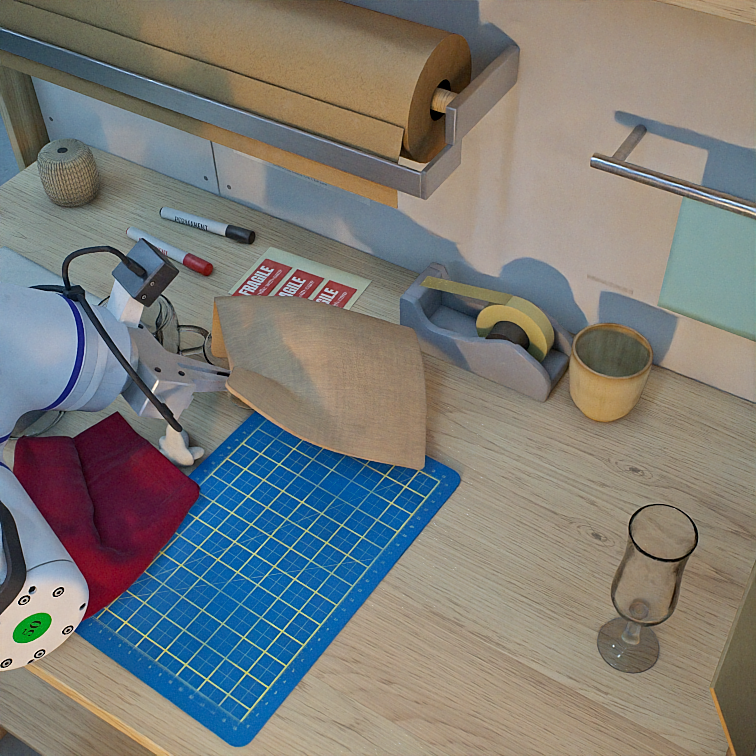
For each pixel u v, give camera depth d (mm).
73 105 1479
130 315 898
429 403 1157
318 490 1074
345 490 1073
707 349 1136
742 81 919
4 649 754
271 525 1045
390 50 950
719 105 945
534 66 1025
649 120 994
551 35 992
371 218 1294
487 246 1217
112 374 880
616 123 1016
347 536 1034
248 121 1033
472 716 906
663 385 1167
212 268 1312
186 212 1403
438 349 1190
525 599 984
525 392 1156
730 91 931
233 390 989
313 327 1072
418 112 962
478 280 1261
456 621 970
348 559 1016
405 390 1078
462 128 972
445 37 952
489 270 1240
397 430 1055
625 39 954
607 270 1141
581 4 955
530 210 1146
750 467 1086
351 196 1286
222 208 1407
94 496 1062
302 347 1063
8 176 2967
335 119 987
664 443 1110
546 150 1082
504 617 972
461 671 935
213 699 919
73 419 1153
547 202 1126
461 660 943
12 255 1349
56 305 846
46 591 746
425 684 927
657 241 1080
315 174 1037
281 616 974
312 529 1041
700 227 954
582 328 1218
